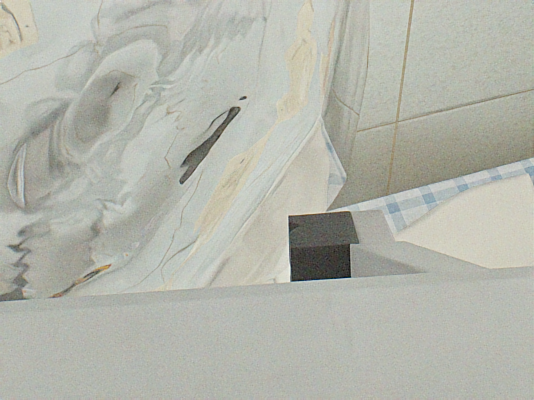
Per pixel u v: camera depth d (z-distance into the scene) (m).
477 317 0.076
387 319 0.076
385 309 0.078
